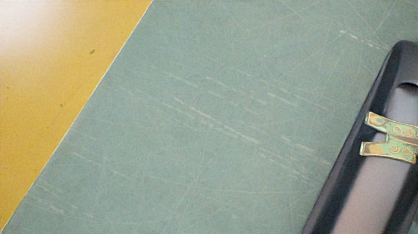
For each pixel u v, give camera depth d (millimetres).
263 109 354
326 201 325
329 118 352
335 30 377
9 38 1330
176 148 344
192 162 340
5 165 1205
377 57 369
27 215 328
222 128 349
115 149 344
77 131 348
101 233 323
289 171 338
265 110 354
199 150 343
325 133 348
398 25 379
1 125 1241
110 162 340
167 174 337
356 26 379
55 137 1230
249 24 379
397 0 387
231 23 380
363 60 368
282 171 338
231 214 328
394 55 361
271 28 378
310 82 362
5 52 1315
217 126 350
